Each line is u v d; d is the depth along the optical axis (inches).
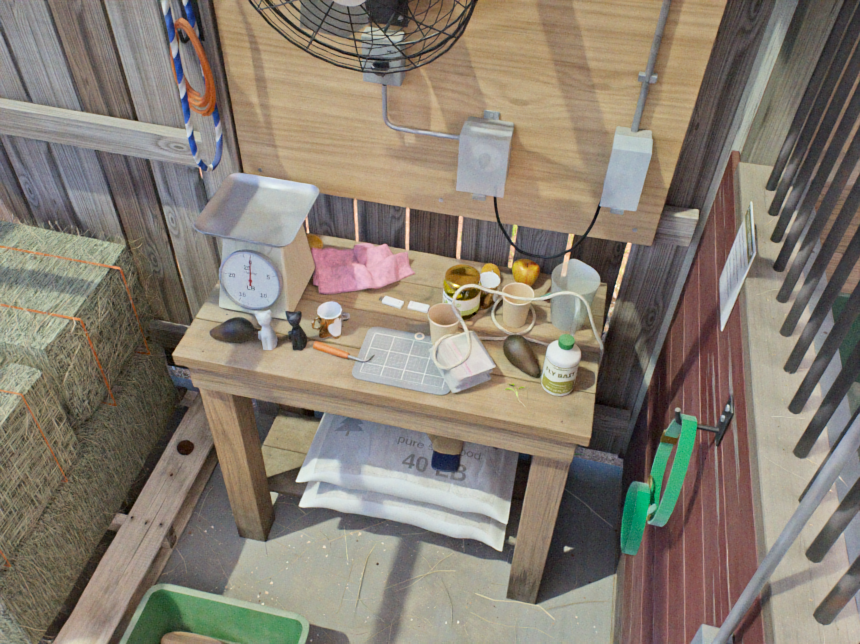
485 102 72.65
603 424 101.16
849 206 47.82
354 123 77.41
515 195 78.91
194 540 101.33
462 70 71.02
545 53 68.25
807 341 51.02
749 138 71.38
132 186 94.66
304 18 63.08
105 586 92.10
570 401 73.14
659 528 75.52
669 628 64.55
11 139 93.91
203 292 105.01
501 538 93.49
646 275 86.41
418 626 94.29
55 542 85.26
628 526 71.01
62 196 98.51
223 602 87.73
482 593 97.27
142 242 100.98
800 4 63.17
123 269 89.99
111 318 89.15
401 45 65.83
